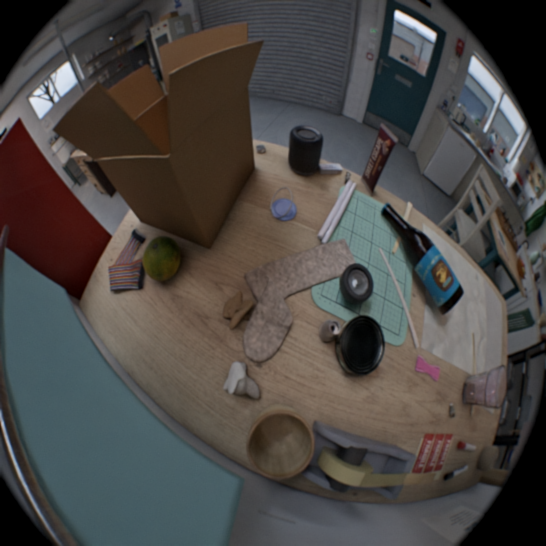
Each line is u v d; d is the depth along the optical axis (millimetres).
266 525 113
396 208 377
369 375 261
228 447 240
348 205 379
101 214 1751
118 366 286
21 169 108
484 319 239
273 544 84
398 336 273
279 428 242
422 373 243
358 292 273
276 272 332
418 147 1719
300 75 1866
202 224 310
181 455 105
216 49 206
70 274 337
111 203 1791
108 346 308
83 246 360
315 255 335
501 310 224
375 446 181
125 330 318
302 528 114
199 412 263
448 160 1168
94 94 72
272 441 235
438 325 267
